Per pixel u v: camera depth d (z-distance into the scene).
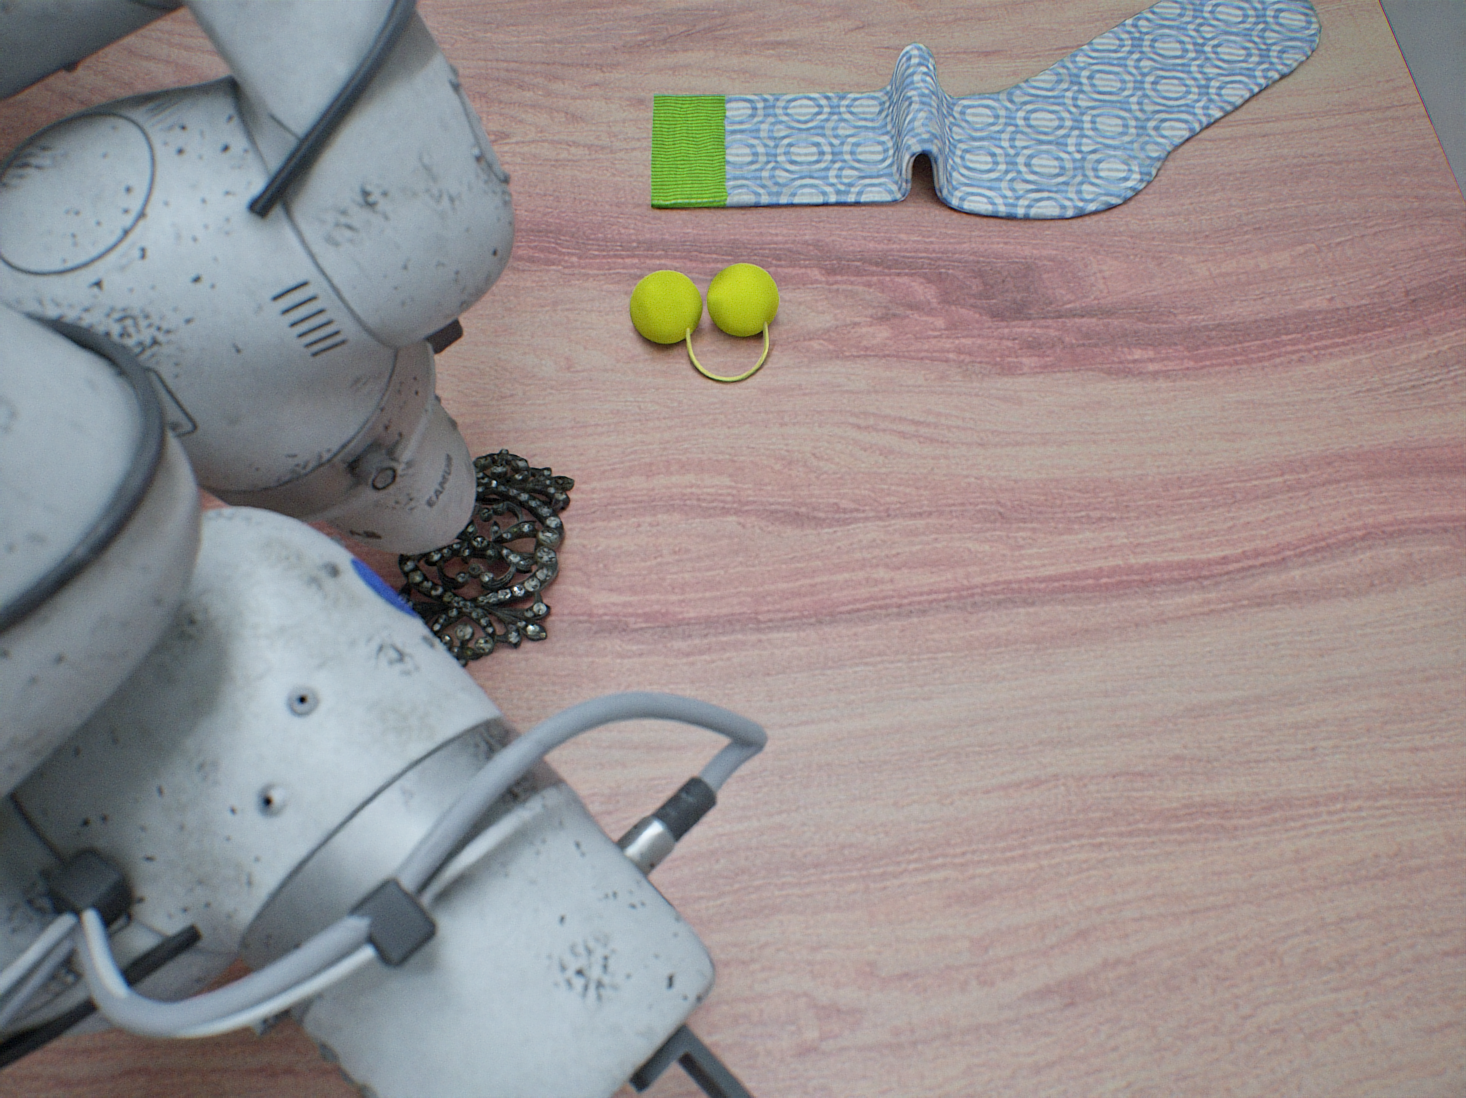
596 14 0.710
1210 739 0.488
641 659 0.507
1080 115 0.660
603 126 0.664
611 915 0.307
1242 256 0.615
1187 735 0.489
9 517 0.218
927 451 0.557
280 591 0.303
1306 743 0.487
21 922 0.278
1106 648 0.508
